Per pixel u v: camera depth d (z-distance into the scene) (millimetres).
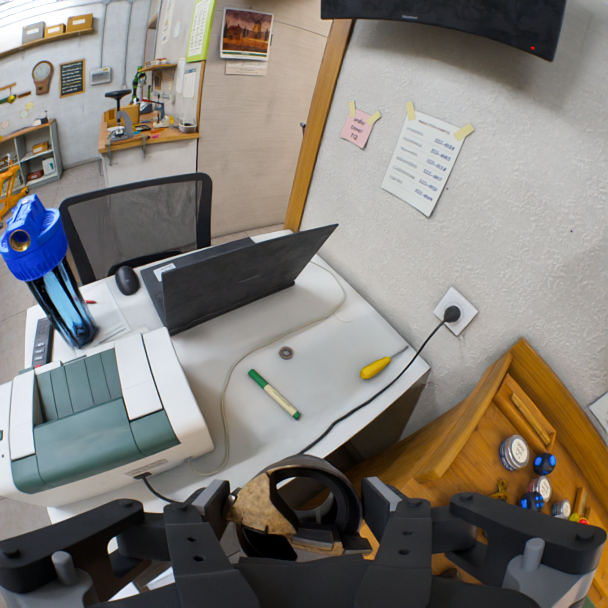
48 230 278
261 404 499
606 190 213
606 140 175
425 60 362
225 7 794
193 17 935
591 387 311
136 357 347
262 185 1984
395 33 368
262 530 80
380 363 594
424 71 379
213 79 1146
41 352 408
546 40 131
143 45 2100
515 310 435
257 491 92
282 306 686
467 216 461
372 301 765
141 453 267
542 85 220
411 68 396
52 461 202
